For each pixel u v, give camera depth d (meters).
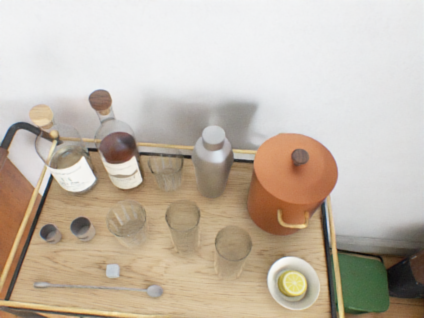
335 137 0.877
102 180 0.841
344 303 1.223
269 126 0.862
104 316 0.677
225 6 0.595
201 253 0.747
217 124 0.873
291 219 0.679
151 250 0.751
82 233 0.766
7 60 0.748
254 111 0.819
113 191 0.826
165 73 0.740
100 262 0.737
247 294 0.703
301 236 0.768
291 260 0.711
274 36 0.638
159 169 0.858
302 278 0.692
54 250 0.750
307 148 0.661
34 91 0.826
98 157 0.876
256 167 0.648
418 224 1.271
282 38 0.640
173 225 0.781
